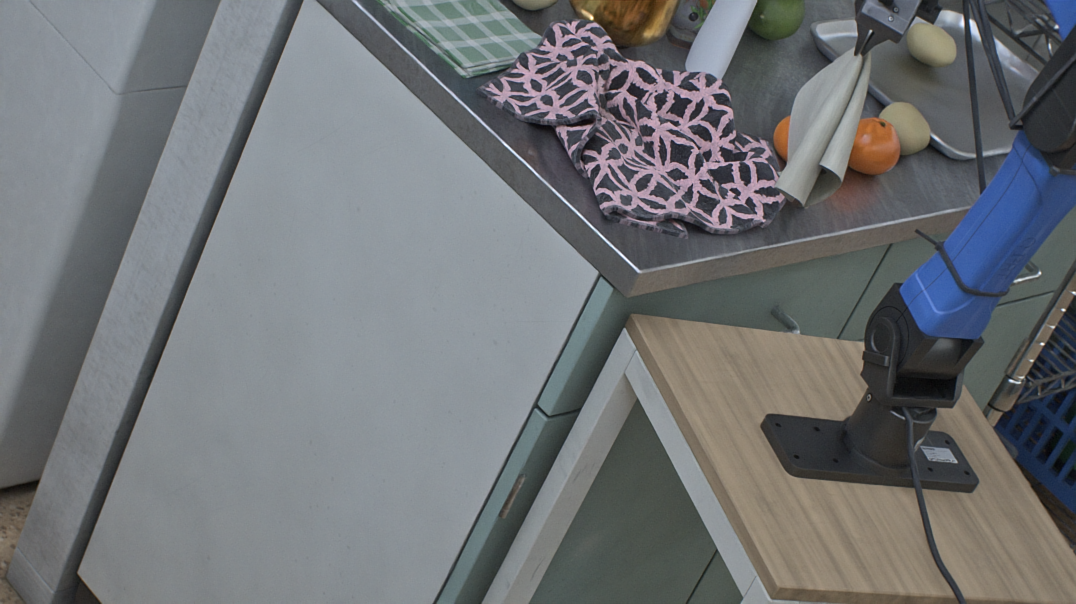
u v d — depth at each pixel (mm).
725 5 2505
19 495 3044
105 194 2782
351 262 2458
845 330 2605
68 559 2834
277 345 2549
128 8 2652
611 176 2290
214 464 2643
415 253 2397
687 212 2294
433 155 2363
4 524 2993
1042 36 3566
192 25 2695
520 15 2512
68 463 2802
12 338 2876
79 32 2715
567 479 2334
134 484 2742
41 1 2753
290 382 2543
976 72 2836
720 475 2118
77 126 2739
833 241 2413
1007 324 2879
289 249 2517
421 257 2392
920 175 2577
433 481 2424
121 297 2694
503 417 2349
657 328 2263
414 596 2465
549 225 2276
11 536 2981
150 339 2671
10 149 2829
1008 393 3030
